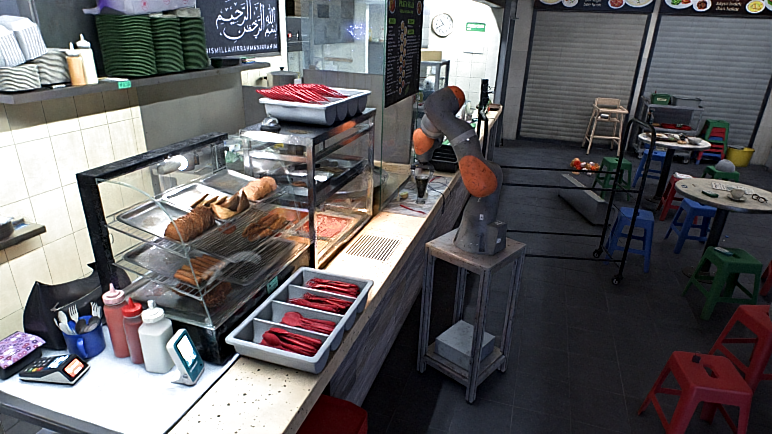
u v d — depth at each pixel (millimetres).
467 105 5879
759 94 7256
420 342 2717
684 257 4383
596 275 4001
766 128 7390
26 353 1491
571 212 5337
